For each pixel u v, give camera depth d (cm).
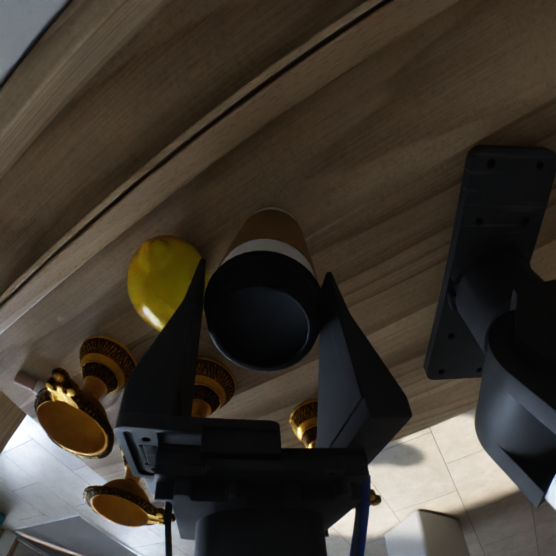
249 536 11.2
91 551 242.3
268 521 11.5
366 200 24.6
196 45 20.3
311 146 23.0
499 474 165.2
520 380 14.7
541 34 18.6
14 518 229.4
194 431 11.2
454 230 24.9
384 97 21.2
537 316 16.5
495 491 173.6
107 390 31.0
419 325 29.5
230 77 21.1
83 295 29.8
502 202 22.9
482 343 21.7
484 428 18.3
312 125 22.3
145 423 11.0
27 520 227.9
